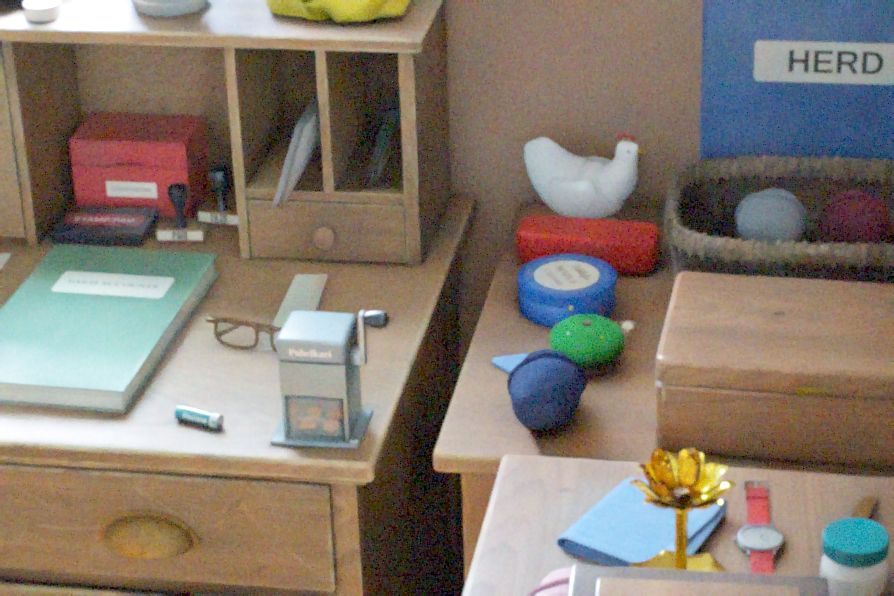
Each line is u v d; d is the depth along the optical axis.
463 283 2.661
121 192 2.541
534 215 2.435
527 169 2.479
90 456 2.082
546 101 2.535
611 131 2.538
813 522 1.829
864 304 2.085
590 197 2.438
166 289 2.319
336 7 2.312
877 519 1.830
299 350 2.024
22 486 2.143
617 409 2.120
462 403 2.140
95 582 2.192
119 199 2.546
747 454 2.025
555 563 1.786
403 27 2.307
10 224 2.470
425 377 2.478
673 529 1.807
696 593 1.504
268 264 2.424
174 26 2.333
